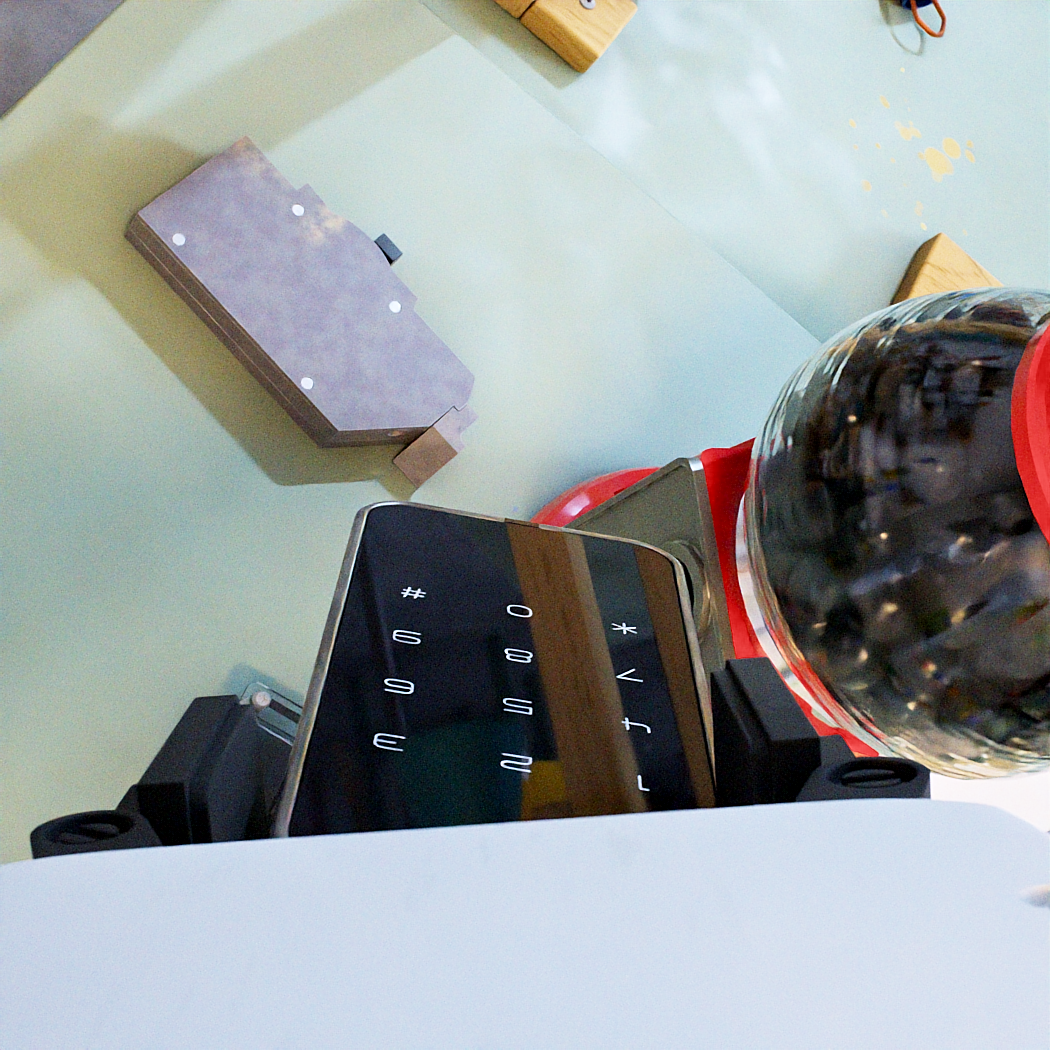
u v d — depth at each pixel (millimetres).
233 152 603
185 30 631
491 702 235
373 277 614
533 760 222
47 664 541
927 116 863
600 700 242
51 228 585
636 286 690
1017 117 895
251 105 634
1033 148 893
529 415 649
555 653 253
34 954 117
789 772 180
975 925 112
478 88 684
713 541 509
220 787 188
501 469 637
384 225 645
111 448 572
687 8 810
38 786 529
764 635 503
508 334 656
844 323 795
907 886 119
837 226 811
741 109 806
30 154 589
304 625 585
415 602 261
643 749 230
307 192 612
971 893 118
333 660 238
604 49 756
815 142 821
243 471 591
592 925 113
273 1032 98
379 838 143
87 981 110
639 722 238
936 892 118
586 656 254
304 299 599
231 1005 103
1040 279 865
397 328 612
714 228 777
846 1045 93
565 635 260
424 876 127
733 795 200
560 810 211
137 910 125
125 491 570
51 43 1577
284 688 575
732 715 196
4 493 551
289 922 118
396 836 144
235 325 587
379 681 235
